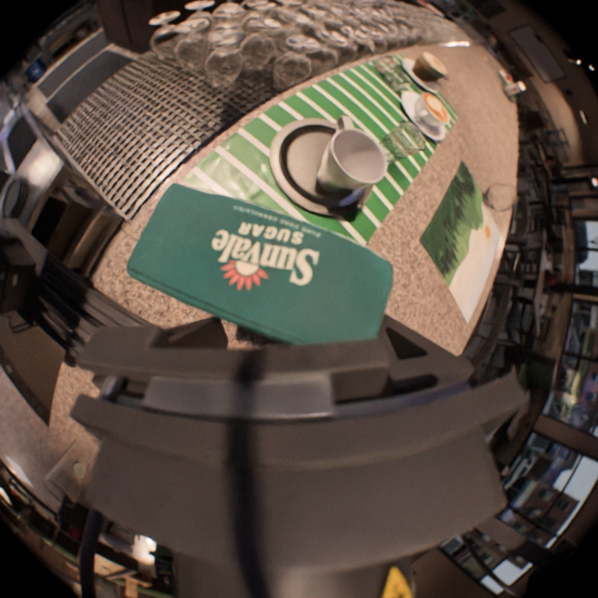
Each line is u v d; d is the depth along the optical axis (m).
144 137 0.323
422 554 1.629
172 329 0.077
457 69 0.459
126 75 0.243
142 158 0.333
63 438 0.213
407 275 0.407
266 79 0.378
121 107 0.274
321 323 0.066
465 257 0.466
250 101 0.376
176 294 0.063
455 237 0.447
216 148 0.277
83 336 0.218
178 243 0.065
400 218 0.389
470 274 0.479
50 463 0.181
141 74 0.259
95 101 0.235
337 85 0.318
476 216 0.476
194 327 0.078
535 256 3.044
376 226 0.373
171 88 0.307
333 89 0.317
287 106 0.299
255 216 0.069
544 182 1.763
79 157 0.264
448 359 0.066
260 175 0.304
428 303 0.434
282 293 0.066
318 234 0.070
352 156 0.292
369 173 0.285
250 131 0.288
